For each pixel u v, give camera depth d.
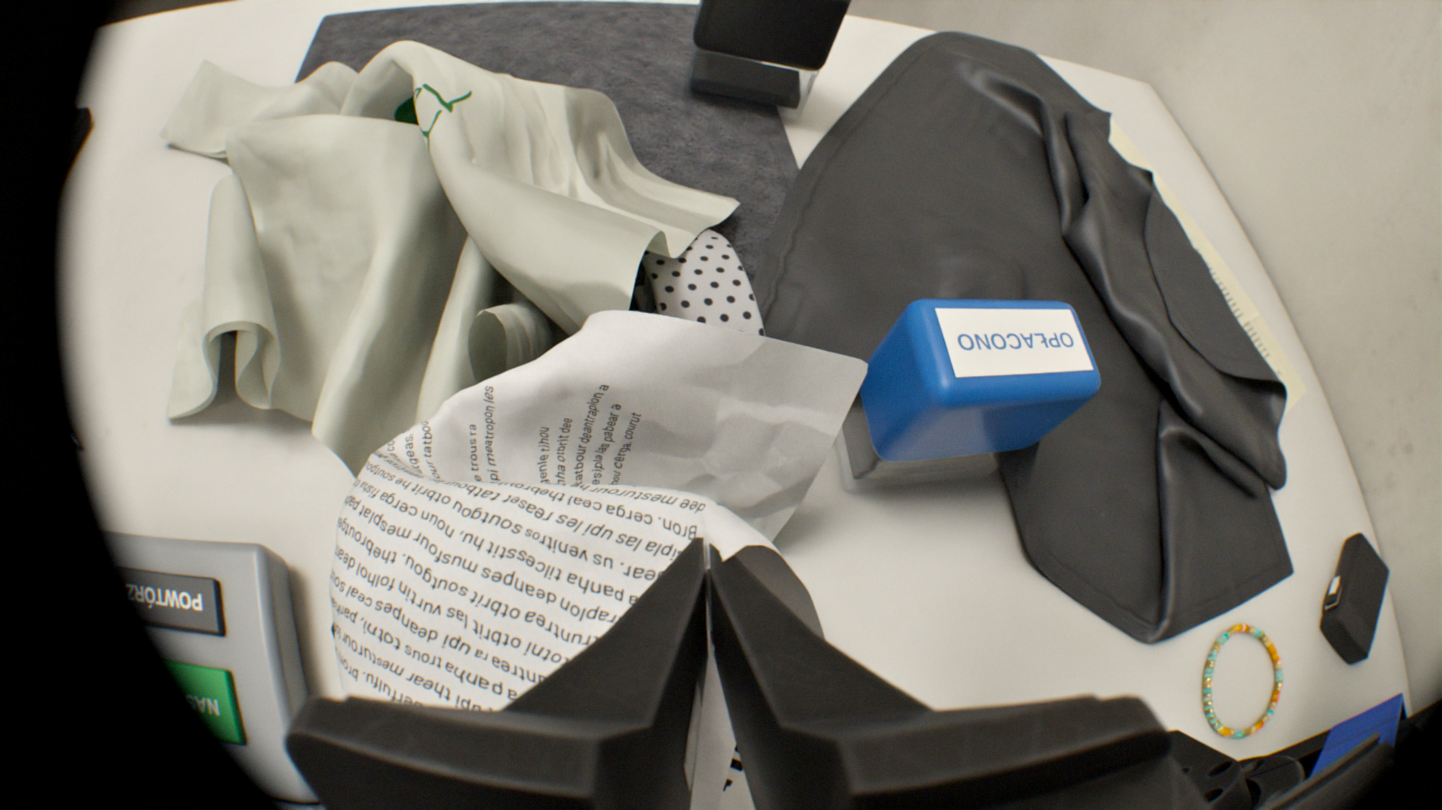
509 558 0.111
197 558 0.124
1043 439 0.281
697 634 0.091
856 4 1.138
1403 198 0.315
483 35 0.322
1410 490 0.293
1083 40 0.622
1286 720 0.220
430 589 0.103
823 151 0.344
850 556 0.229
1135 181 0.423
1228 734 0.208
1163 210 0.401
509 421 0.157
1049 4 0.667
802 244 0.299
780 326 0.274
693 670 0.087
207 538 0.147
